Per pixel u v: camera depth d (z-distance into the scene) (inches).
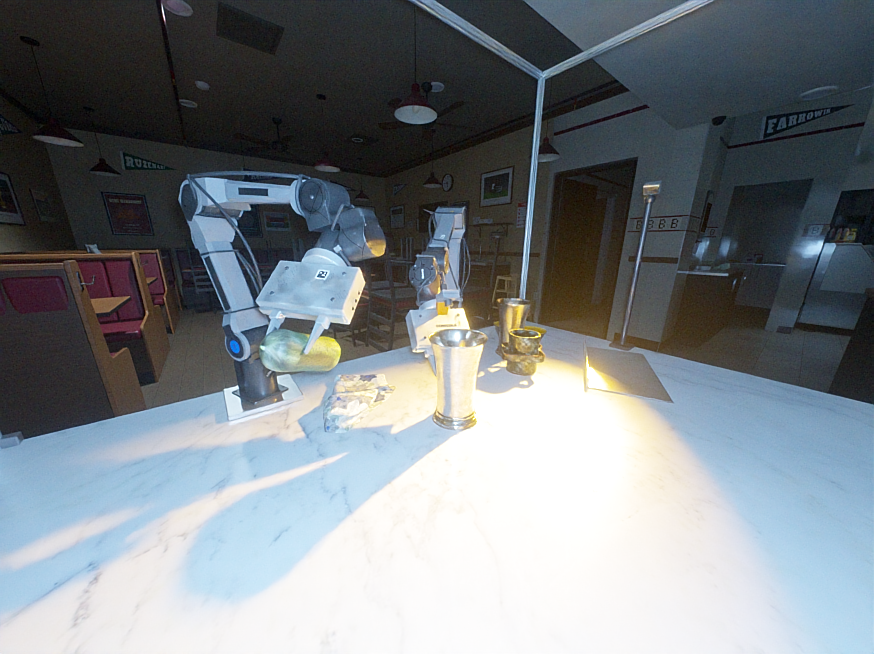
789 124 147.87
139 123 168.69
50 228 151.47
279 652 9.53
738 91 83.63
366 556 12.55
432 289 23.27
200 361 115.07
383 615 10.54
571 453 18.95
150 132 182.55
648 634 10.05
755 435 20.87
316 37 97.70
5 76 119.97
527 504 15.18
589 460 18.34
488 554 12.69
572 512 14.73
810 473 17.33
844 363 81.92
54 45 101.19
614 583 11.60
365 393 25.04
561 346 39.22
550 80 122.04
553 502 15.31
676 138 113.66
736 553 12.75
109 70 116.36
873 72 72.95
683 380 29.49
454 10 85.91
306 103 144.19
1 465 17.29
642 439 20.38
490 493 15.84
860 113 131.49
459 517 14.42
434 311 24.19
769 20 57.13
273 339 13.65
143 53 105.92
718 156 157.06
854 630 10.11
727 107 93.35
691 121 104.31
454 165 211.72
